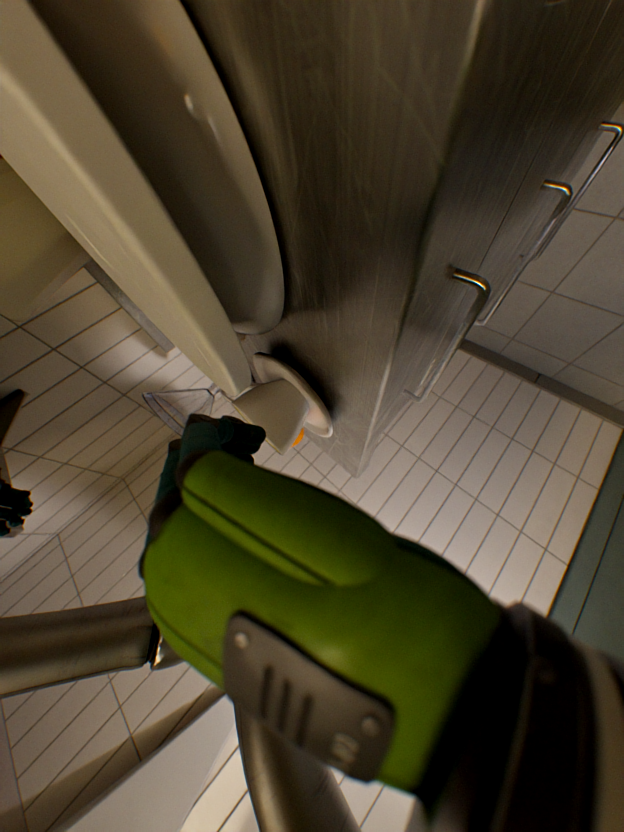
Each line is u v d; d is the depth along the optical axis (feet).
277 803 0.693
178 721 1.813
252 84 0.286
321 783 0.741
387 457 2.654
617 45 0.602
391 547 0.185
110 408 2.300
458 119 0.194
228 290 0.521
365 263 0.355
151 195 0.235
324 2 0.196
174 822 1.466
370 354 0.503
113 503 2.758
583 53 0.462
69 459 2.285
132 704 1.888
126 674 1.987
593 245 1.925
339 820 0.694
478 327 3.094
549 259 2.174
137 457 2.875
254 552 0.192
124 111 0.317
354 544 0.178
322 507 0.196
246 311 0.578
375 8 0.180
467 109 0.191
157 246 0.255
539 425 2.626
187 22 0.263
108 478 2.738
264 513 0.191
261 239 0.414
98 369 2.034
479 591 0.172
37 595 2.364
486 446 2.584
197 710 1.832
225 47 0.276
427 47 0.176
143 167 0.365
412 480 2.503
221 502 0.201
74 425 2.144
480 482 2.414
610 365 2.383
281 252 0.475
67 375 1.893
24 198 0.731
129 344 2.103
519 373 2.959
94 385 2.081
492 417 2.737
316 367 0.746
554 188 0.866
